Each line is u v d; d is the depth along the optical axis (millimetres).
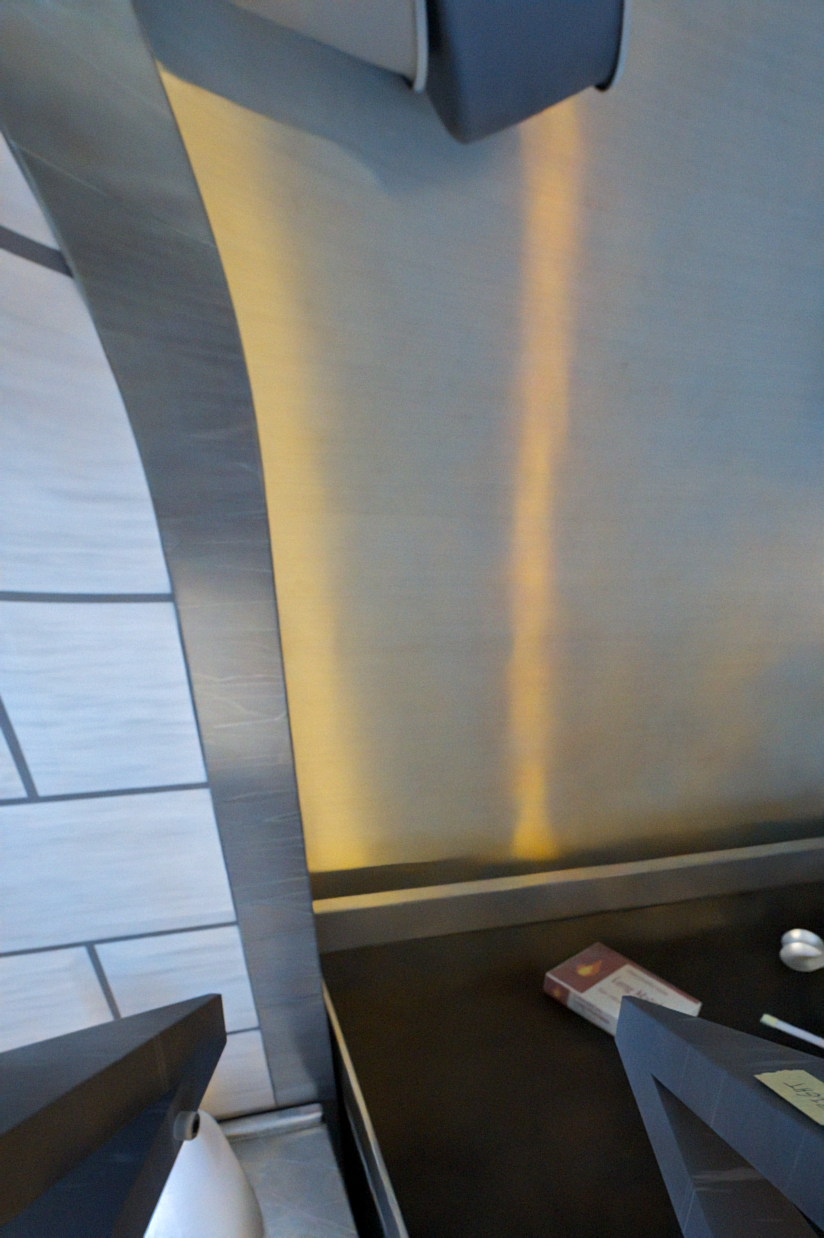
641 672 781
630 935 827
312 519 587
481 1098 659
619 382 596
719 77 526
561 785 840
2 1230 99
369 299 516
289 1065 617
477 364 557
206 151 472
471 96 411
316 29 408
